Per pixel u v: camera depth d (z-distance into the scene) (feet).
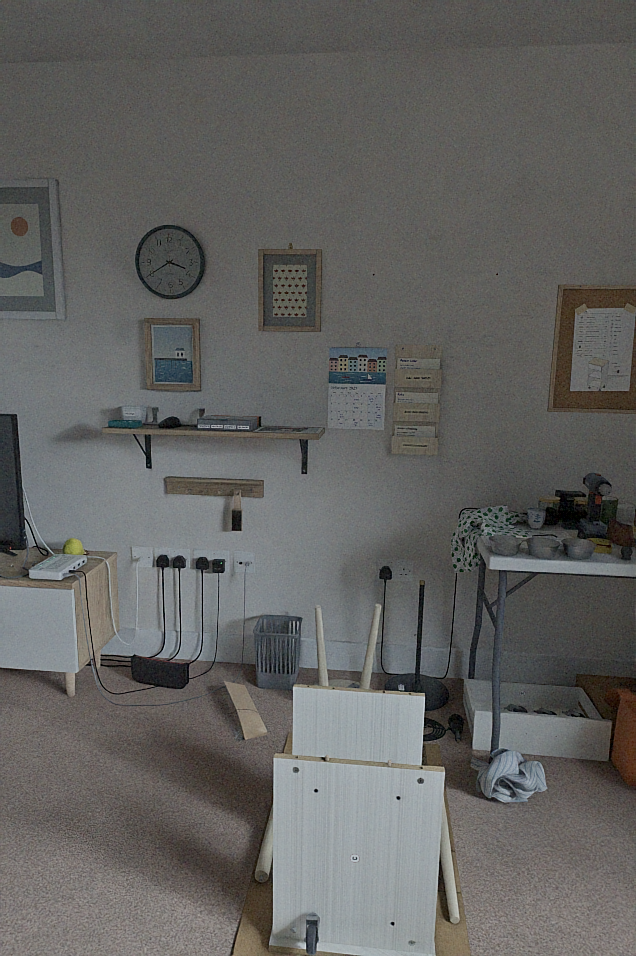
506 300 7.274
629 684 7.443
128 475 8.177
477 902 4.750
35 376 8.061
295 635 7.584
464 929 4.500
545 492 7.637
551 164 6.957
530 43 6.708
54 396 8.084
